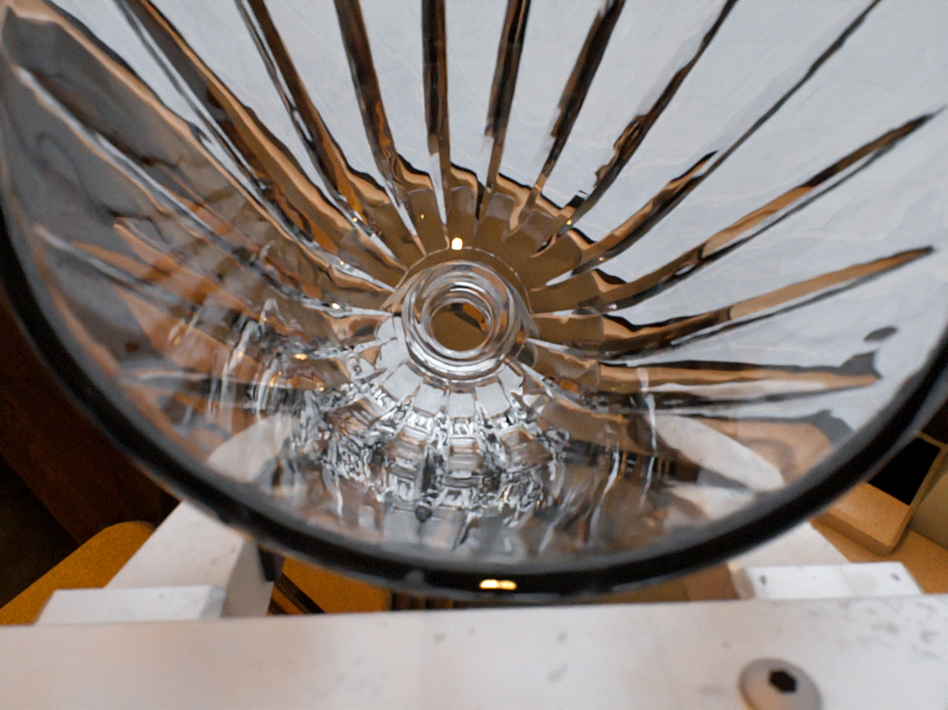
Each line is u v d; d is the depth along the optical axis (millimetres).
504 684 60
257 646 64
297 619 67
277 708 59
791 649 62
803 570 88
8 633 66
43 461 1107
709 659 62
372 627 66
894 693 59
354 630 65
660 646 63
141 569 95
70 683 61
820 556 94
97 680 62
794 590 85
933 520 423
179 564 96
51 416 1080
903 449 454
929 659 61
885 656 62
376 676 61
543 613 66
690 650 63
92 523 1243
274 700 60
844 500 432
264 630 66
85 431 1140
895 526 420
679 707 58
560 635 64
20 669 63
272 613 818
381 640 64
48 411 1072
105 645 65
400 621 66
